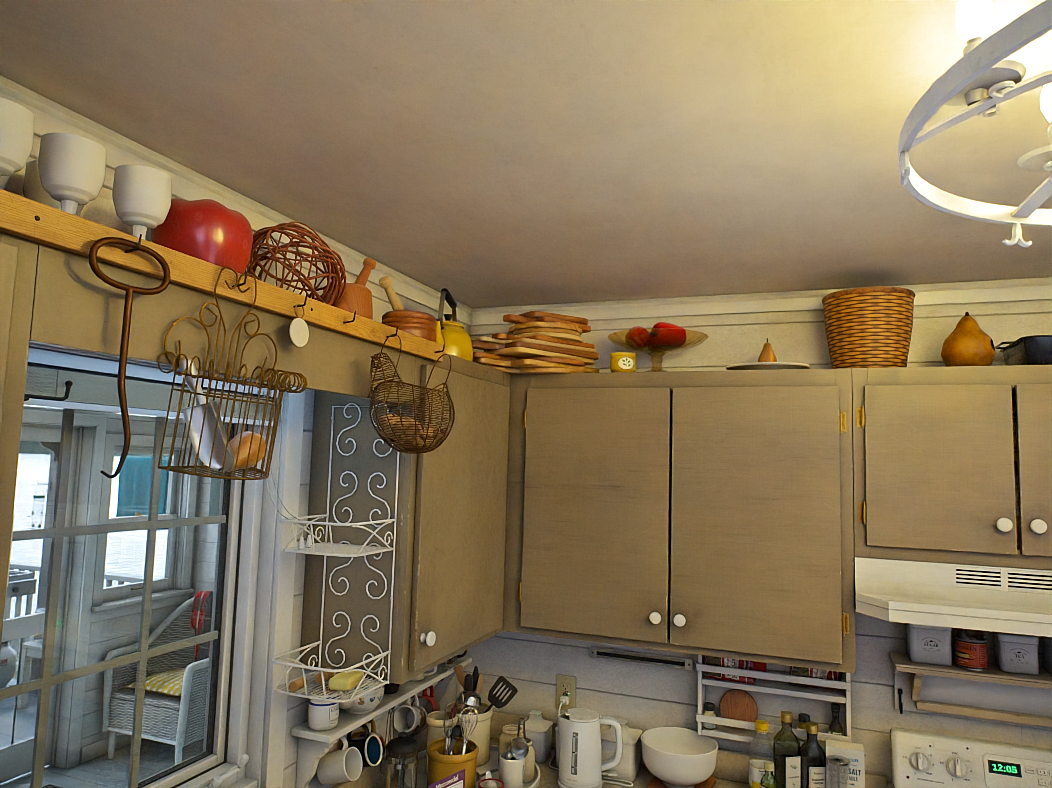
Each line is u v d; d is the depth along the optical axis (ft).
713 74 3.590
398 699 6.866
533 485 7.677
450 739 7.293
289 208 5.714
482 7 3.116
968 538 6.210
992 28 3.155
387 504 5.958
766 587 6.752
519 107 3.982
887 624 7.283
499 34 3.309
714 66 3.518
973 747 6.555
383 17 3.208
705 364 8.182
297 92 3.891
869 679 7.293
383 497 5.988
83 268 3.234
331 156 4.704
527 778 7.255
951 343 6.613
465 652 8.086
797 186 4.966
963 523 6.234
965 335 6.545
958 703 6.968
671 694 7.969
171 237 4.147
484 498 7.135
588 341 8.707
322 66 3.625
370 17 3.211
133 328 3.474
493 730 8.595
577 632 7.354
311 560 6.182
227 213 4.265
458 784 6.148
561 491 7.559
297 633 6.115
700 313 8.227
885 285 7.496
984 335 6.516
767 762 6.898
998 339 7.175
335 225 6.098
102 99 4.034
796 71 3.540
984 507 6.190
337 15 3.204
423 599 5.978
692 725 7.859
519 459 7.829
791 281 7.450
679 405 7.205
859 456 6.633
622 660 8.150
